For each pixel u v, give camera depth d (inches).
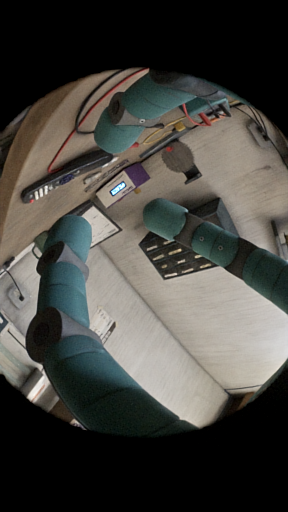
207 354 63.97
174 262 37.48
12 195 7.75
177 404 55.75
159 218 4.87
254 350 50.77
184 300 50.93
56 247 3.35
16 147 5.62
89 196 32.66
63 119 4.93
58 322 2.02
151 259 38.19
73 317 2.36
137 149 19.73
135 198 39.18
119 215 43.80
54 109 3.97
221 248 4.10
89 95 4.20
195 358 69.92
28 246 29.52
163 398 52.37
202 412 64.93
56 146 6.76
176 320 58.30
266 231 29.76
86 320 2.55
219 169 28.00
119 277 55.46
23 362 23.03
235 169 26.58
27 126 4.73
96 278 49.85
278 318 38.78
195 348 64.54
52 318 2.11
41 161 7.04
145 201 38.56
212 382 76.71
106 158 10.70
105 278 51.91
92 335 2.45
